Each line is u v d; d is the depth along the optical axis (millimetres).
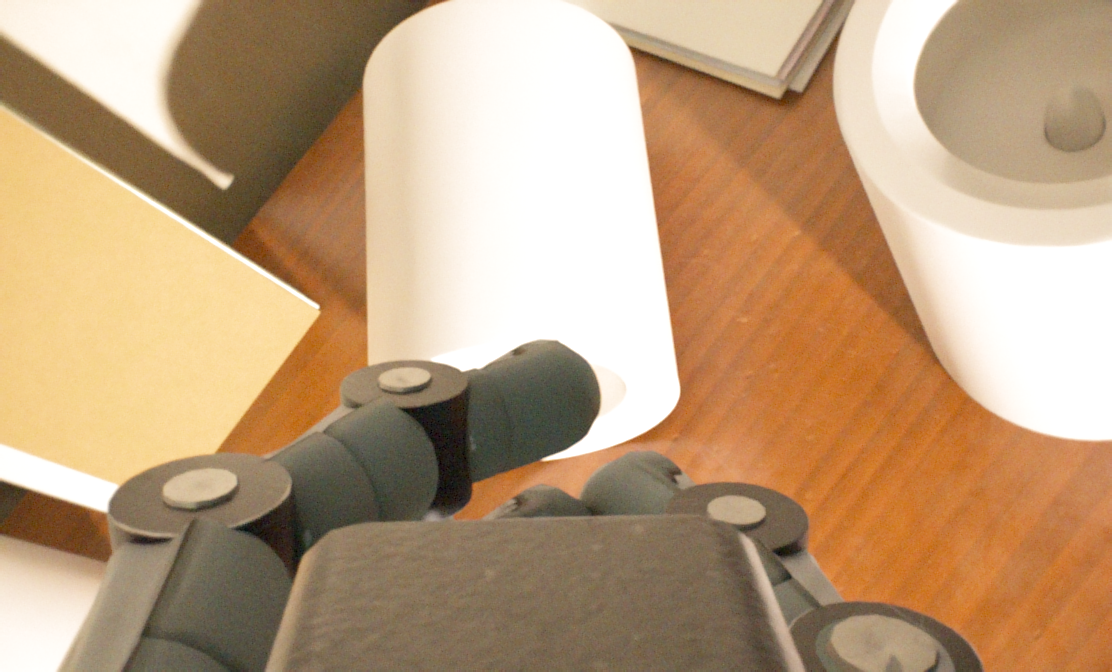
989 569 260
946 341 249
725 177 332
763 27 334
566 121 279
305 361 376
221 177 432
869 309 297
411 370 119
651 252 284
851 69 207
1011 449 268
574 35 294
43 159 289
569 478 316
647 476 137
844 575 274
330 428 106
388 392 115
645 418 297
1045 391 239
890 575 269
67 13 362
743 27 337
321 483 99
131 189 311
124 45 380
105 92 384
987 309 210
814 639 104
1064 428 257
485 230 262
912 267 220
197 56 400
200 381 359
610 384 299
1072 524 256
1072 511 257
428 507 114
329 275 386
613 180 280
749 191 326
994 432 271
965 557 263
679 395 311
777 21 332
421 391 115
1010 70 224
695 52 343
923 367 285
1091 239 176
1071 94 204
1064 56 221
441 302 258
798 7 331
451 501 117
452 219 266
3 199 286
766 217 320
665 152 344
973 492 268
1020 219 182
